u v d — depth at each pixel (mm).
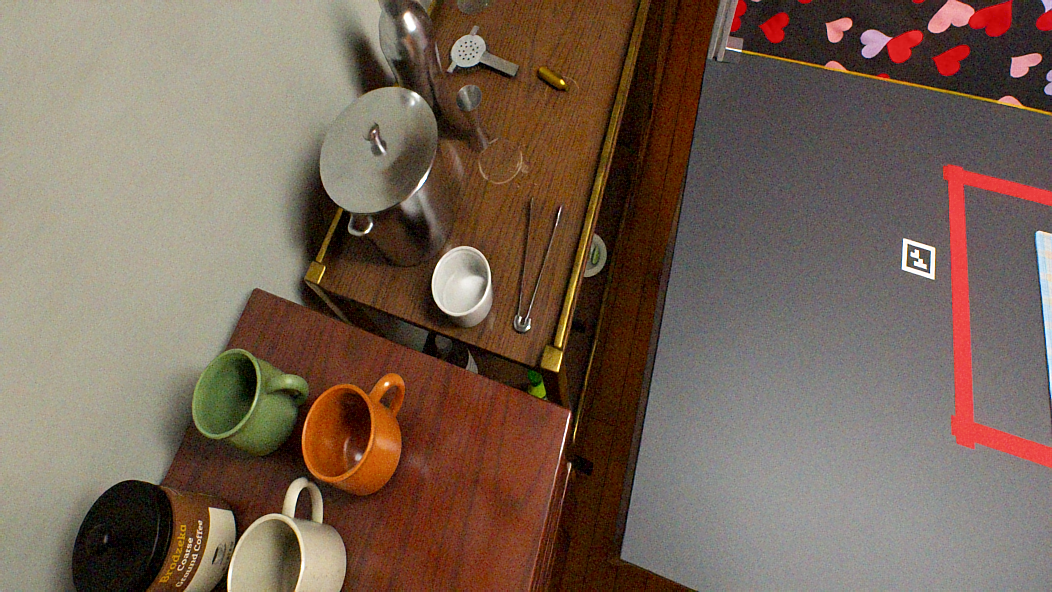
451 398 604
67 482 520
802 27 827
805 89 858
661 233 1645
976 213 745
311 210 817
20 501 477
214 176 624
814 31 825
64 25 439
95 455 544
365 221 650
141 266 555
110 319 532
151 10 510
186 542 492
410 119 661
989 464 624
